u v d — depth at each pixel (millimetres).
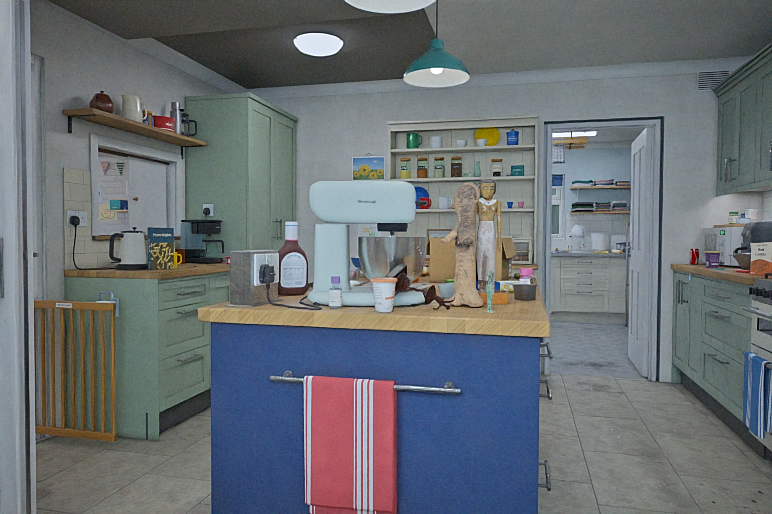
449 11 3227
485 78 4482
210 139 4118
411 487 1362
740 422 3053
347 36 3629
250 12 3101
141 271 2985
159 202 3974
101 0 2952
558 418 3374
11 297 1861
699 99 4135
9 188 1852
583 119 4334
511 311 1420
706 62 4084
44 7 2943
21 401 1901
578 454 2814
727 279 3034
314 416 1353
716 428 3210
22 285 1899
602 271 7081
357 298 1493
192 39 3697
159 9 3066
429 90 4618
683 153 4170
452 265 2310
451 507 1340
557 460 2736
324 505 1349
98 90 3322
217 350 1481
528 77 4410
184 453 2805
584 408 3577
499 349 1303
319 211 1559
